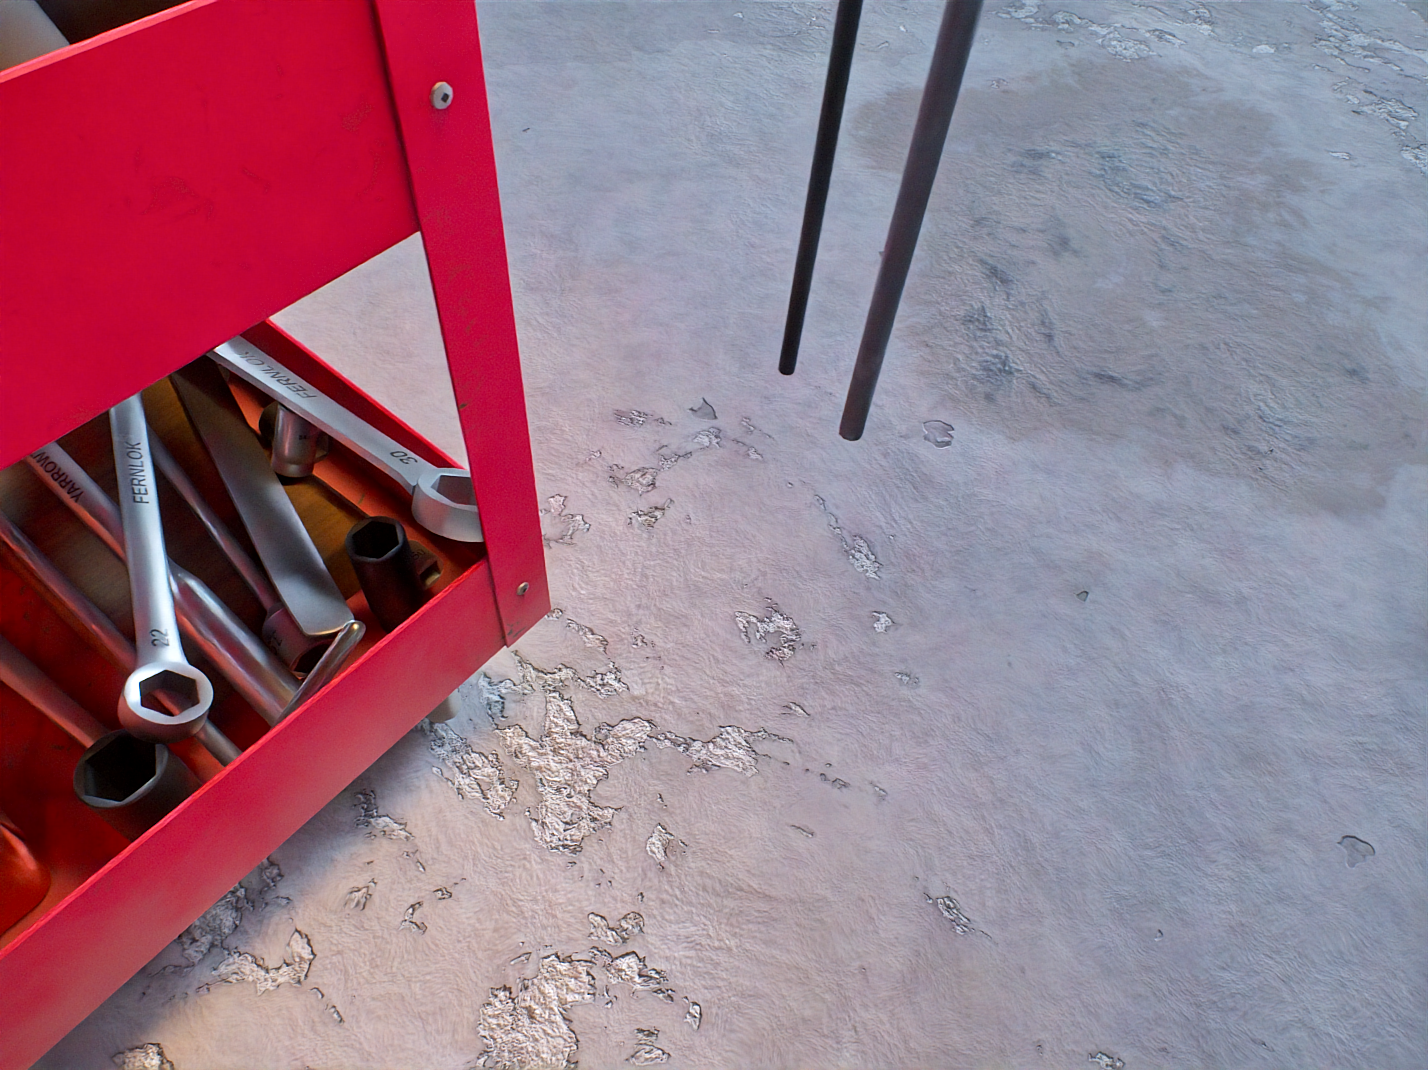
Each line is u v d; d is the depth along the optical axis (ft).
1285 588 2.391
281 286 0.961
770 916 1.860
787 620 2.250
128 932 1.361
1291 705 2.199
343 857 1.876
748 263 2.997
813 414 2.639
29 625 1.745
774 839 1.948
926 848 1.956
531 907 1.843
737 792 2.000
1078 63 3.842
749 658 2.186
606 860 1.903
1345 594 2.392
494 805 1.954
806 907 1.874
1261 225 3.277
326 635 1.508
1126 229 3.218
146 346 0.882
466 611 1.605
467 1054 1.693
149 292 0.855
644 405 2.621
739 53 3.729
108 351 0.856
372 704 1.535
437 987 1.752
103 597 1.620
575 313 2.817
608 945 1.811
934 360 2.793
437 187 1.039
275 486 1.727
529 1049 1.703
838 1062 1.720
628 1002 1.757
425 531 1.917
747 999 1.771
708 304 2.875
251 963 1.757
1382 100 3.816
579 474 2.467
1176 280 3.076
